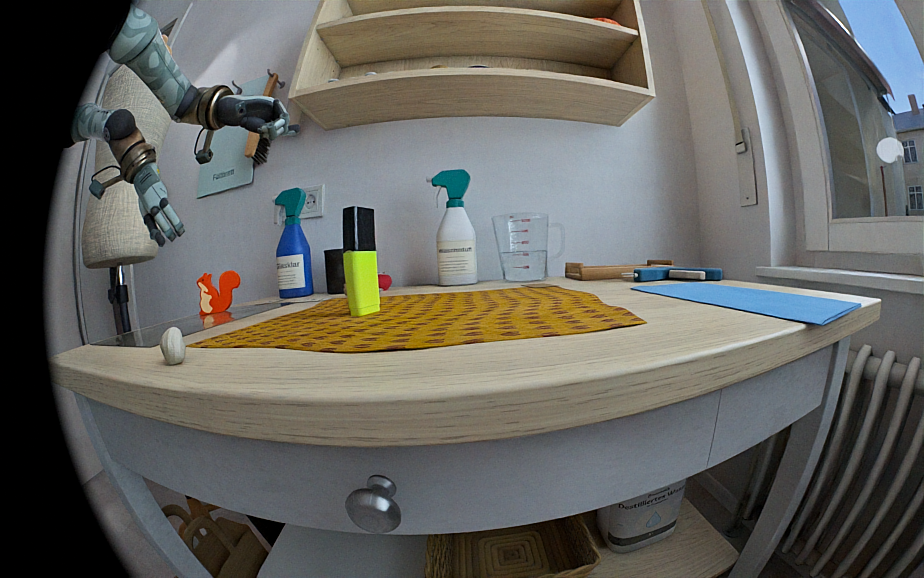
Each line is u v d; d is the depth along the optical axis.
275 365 0.119
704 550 0.411
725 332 0.179
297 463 0.120
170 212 0.151
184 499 0.317
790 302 0.253
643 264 0.776
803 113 0.530
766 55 0.586
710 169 0.800
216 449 0.096
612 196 0.792
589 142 0.756
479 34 0.536
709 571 0.356
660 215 0.841
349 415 0.099
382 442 0.104
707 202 0.837
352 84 0.402
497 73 0.484
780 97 0.598
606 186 0.784
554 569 0.405
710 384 0.150
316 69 0.409
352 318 0.260
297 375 0.111
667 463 0.196
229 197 0.468
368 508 0.108
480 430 0.116
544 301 0.343
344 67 0.520
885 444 0.253
